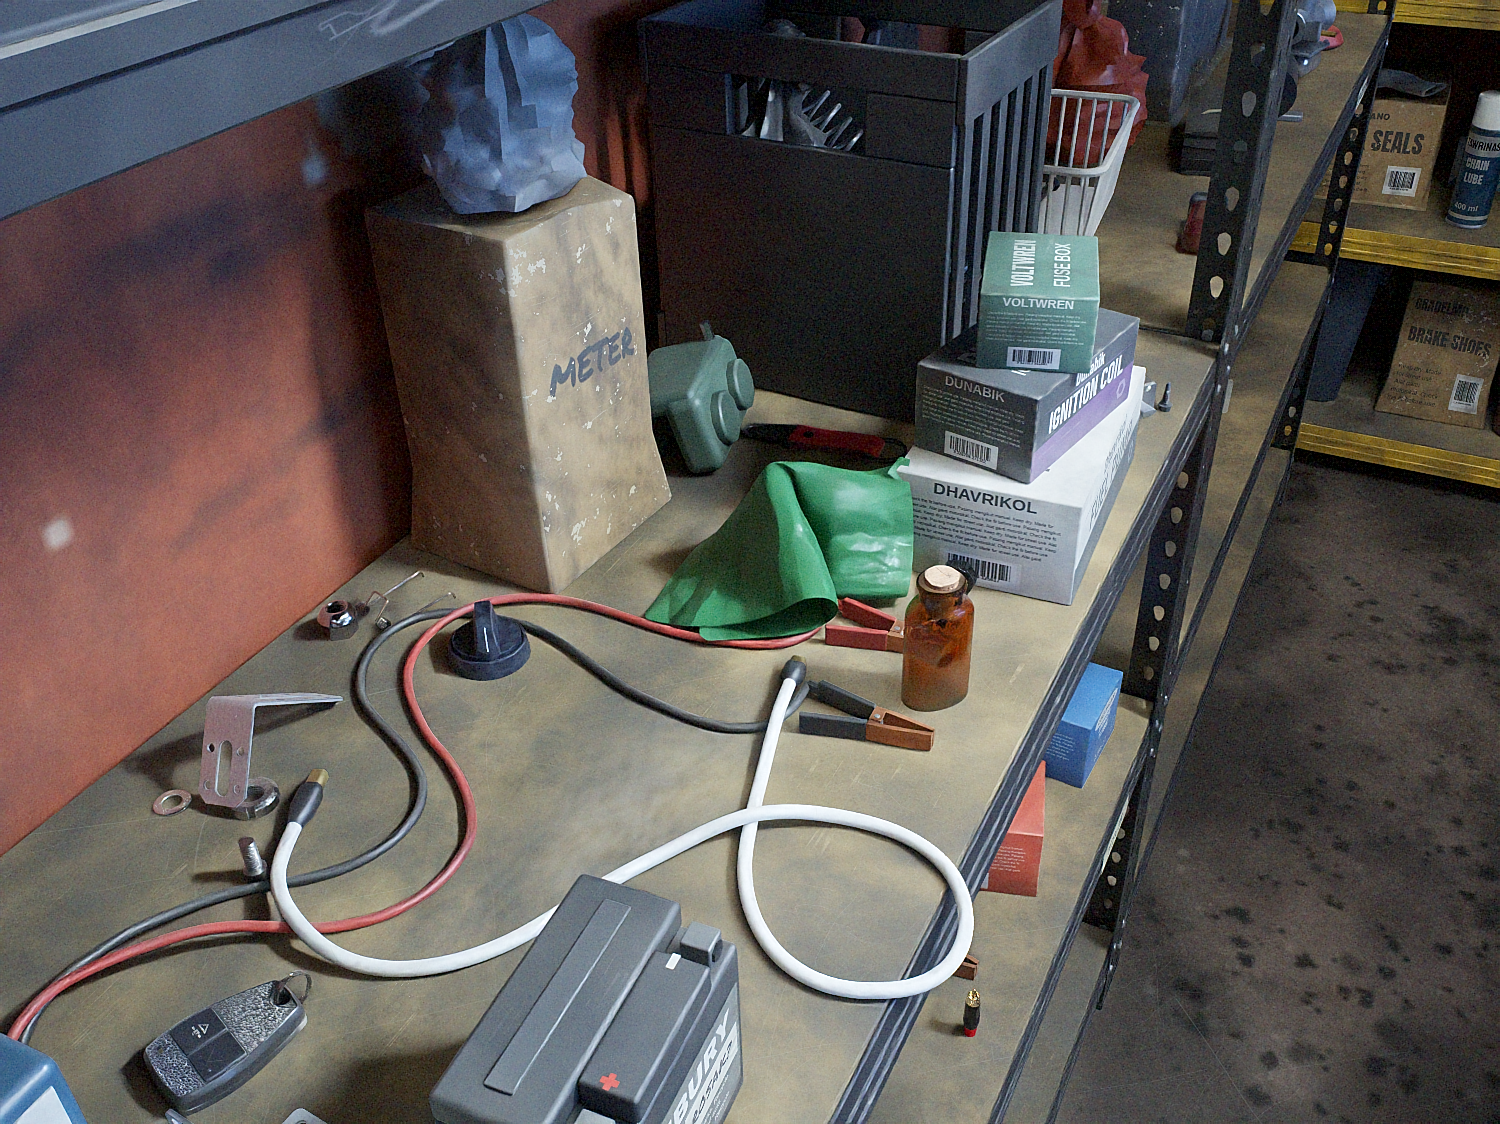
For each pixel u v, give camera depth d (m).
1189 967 1.686
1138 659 1.394
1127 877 1.538
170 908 0.677
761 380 1.124
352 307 0.882
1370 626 2.231
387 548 0.973
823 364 1.086
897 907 0.679
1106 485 0.915
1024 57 0.997
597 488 0.909
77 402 0.715
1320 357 2.584
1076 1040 1.492
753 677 0.827
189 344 0.771
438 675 0.836
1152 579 1.338
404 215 0.810
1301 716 2.057
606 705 0.809
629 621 0.871
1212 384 1.163
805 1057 0.610
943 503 0.875
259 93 0.177
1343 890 1.780
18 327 0.674
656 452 0.965
